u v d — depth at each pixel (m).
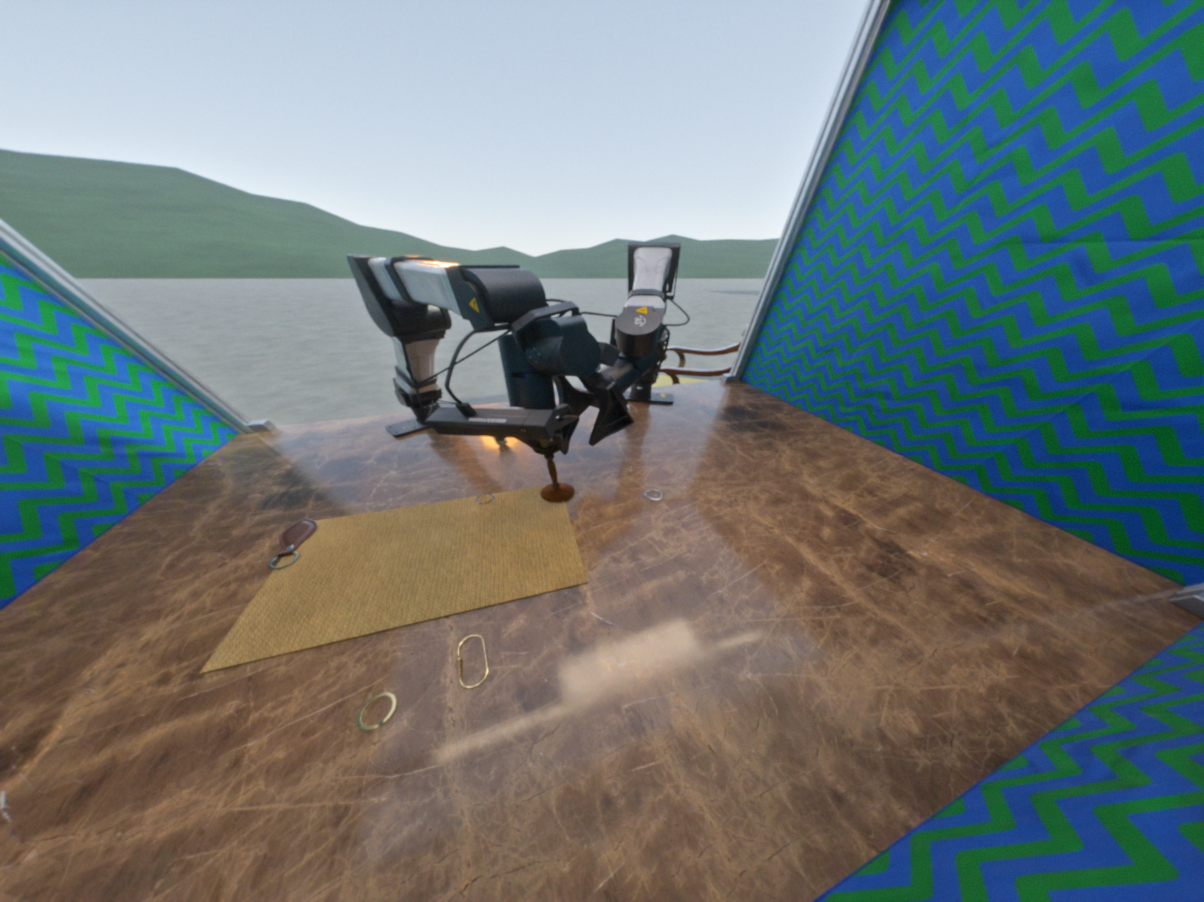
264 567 0.389
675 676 0.293
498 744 0.250
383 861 0.201
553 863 0.201
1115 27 0.333
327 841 0.208
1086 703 0.280
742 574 0.391
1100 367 0.398
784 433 0.718
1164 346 0.356
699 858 0.204
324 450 0.625
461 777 0.234
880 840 0.212
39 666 0.293
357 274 0.368
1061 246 0.400
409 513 0.470
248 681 0.285
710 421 0.766
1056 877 0.151
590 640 0.320
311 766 0.238
